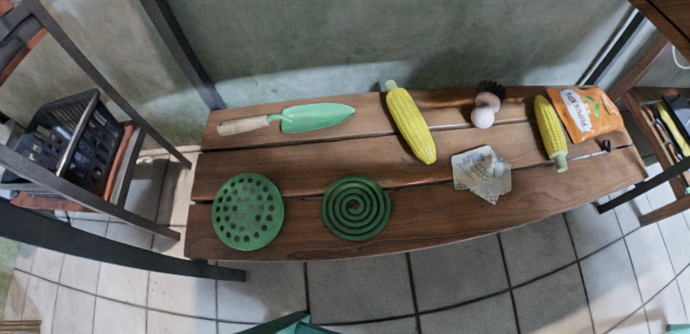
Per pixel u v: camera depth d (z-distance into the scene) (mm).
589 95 537
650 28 480
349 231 387
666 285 458
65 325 309
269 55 483
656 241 544
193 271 327
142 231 531
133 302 416
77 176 273
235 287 496
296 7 404
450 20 472
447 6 442
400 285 531
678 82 761
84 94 326
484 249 578
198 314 442
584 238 577
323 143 479
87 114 300
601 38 523
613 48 519
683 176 448
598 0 418
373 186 430
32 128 281
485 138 498
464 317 486
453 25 483
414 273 547
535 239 586
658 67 647
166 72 447
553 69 626
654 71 669
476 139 496
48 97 365
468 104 544
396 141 487
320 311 488
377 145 481
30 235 87
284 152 465
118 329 362
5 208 70
